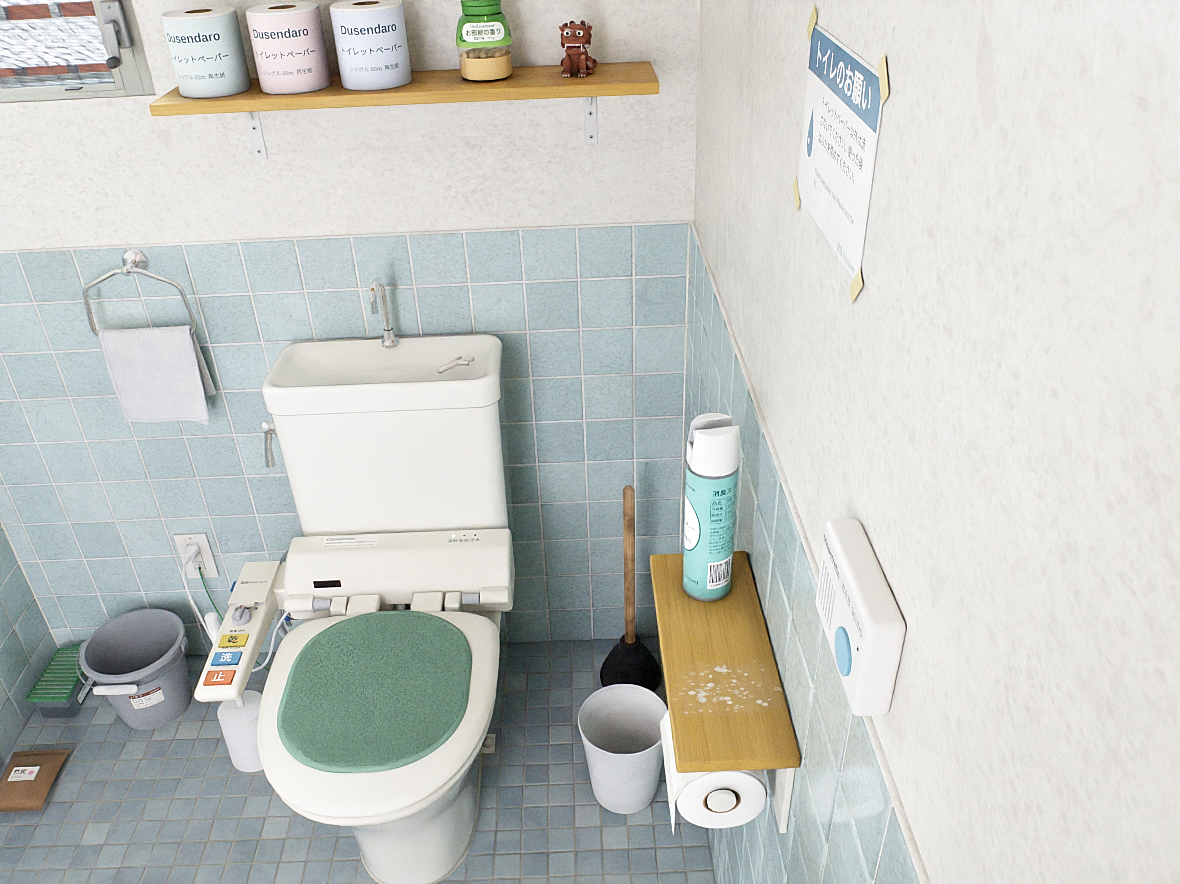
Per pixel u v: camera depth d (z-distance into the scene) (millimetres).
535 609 2157
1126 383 369
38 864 1761
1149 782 364
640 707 1840
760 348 1112
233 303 1736
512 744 1964
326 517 1758
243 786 1897
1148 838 366
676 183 1642
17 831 1823
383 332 1774
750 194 1133
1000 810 501
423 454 1686
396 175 1624
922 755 618
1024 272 450
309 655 1565
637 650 2040
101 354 1786
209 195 1635
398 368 1726
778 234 988
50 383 1816
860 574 679
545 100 1562
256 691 1927
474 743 1427
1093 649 402
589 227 1675
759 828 1205
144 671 1913
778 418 1028
